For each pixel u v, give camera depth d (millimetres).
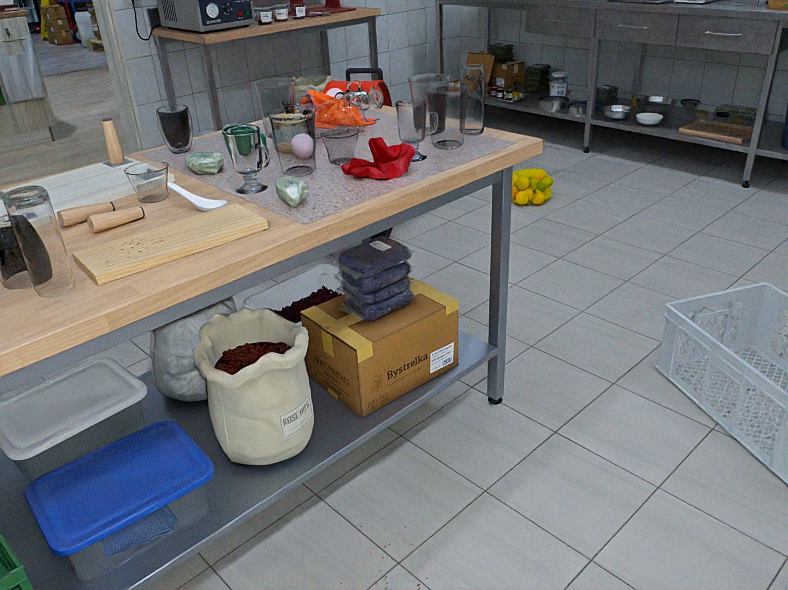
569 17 4085
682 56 4305
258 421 1589
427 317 1847
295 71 4546
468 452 2014
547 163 4230
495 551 1701
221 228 1326
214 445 1755
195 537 1495
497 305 2019
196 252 1278
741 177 3871
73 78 7340
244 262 1258
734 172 3946
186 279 1186
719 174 3928
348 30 4734
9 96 4851
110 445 1571
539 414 2150
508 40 5196
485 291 2856
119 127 5460
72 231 1396
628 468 1928
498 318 2037
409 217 1617
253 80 4350
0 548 1380
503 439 2057
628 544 1700
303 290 2313
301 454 1711
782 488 1838
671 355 2240
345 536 1763
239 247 1290
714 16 3502
